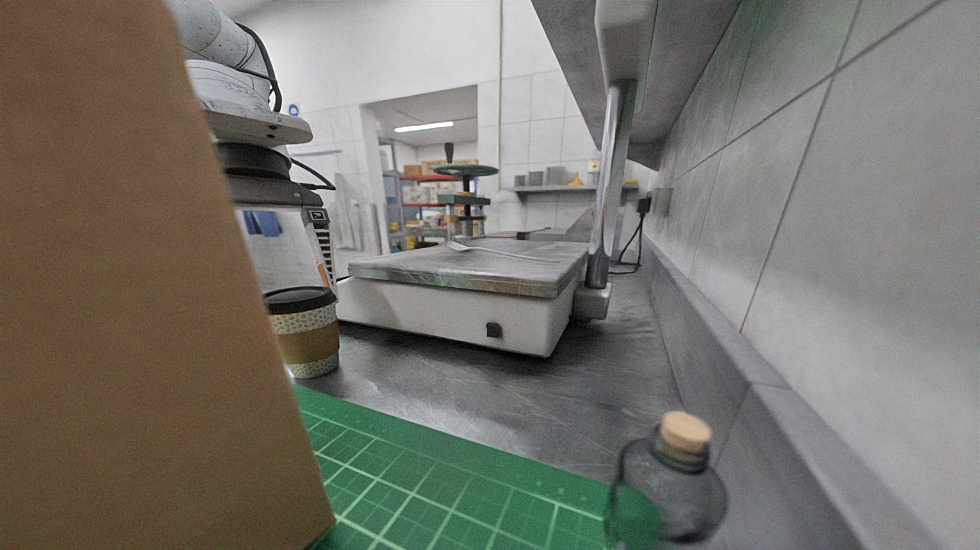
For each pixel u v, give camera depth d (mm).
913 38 112
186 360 91
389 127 5139
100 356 78
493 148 1877
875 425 101
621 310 488
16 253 65
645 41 251
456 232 3929
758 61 269
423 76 1885
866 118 129
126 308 79
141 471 89
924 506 83
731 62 359
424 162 4413
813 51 180
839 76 151
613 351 342
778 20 240
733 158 294
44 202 66
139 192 76
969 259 82
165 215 81
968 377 78
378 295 354
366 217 2461
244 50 296
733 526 136
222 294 94
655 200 695
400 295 340
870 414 104
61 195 68
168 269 84
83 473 81
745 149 265
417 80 1908
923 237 96
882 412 100
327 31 2021
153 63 74
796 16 210
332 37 2023
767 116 230
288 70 2247
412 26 1805
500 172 1913
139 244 78
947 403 82
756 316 196
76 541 83
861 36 140
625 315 464
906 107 110
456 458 189
